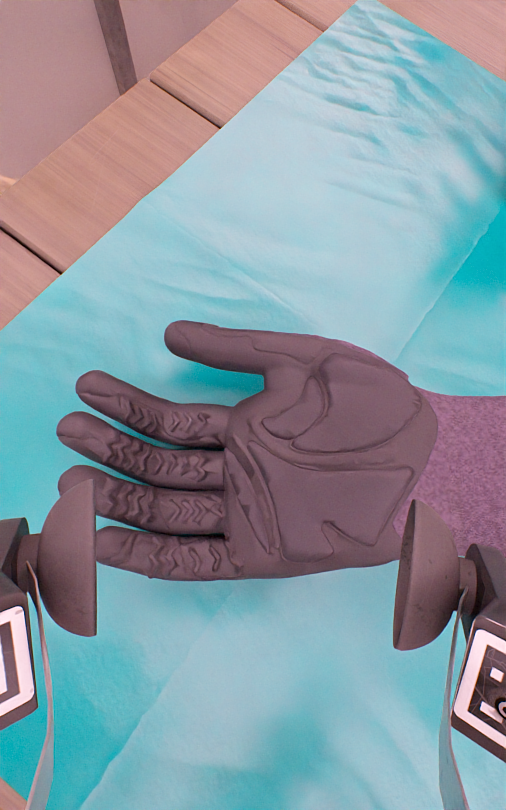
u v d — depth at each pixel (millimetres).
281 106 276
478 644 68
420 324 243
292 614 196
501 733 65
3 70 320
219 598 194
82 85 388
